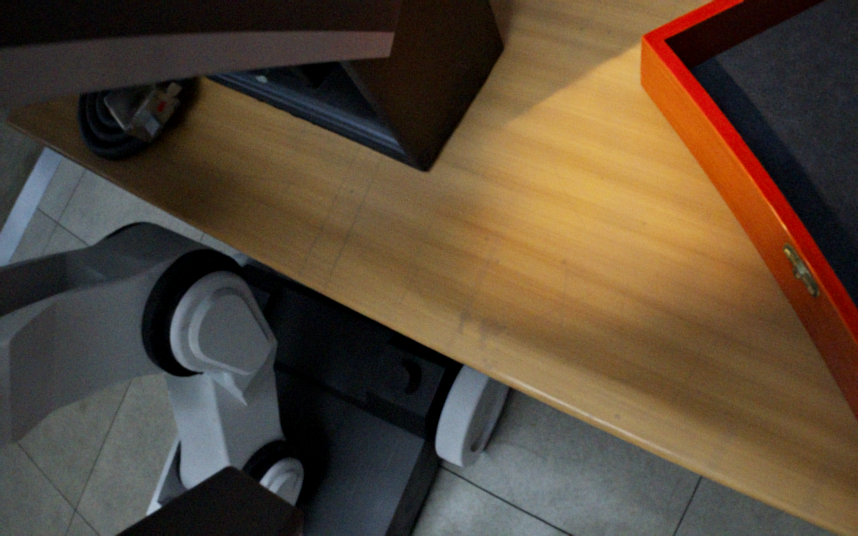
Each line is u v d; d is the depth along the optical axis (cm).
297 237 38.3
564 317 31.5
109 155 46.0
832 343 24.4
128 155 45.8
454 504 99.2
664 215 31.4
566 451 96.3
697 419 27.8
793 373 26.9
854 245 26.9
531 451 98.1
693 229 30.6
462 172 36.0
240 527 9.6
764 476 25.9
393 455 87.9
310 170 39.6
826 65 30.0
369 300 35.3
